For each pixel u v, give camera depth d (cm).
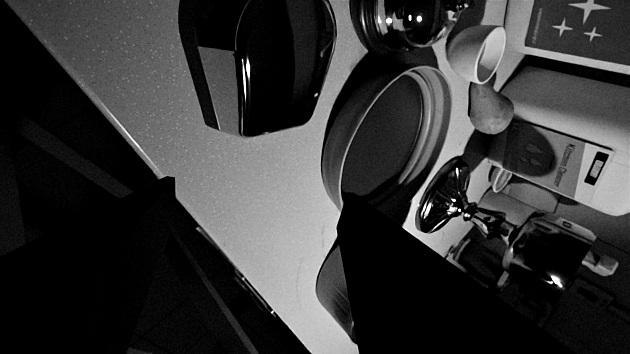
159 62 19.0
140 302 5.4
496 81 52.0
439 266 5.0
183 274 75.5
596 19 37.2
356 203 6.6
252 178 27.2
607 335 91.8
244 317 180.5
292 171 30.0
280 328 210.0
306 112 22.4
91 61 16.9
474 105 46.3
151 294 133.5
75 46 16.2
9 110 66.4
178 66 19.8
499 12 43.3
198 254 141.0
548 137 50.0
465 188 55.0
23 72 81.0
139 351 34.6
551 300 42.4
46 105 86.6
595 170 48.0
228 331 63.7
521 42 44.9
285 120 21.5
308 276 39.2
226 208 26.7
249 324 186.2
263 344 204.6
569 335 105.0
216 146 23.7
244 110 19.1
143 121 19.7
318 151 31.2
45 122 87.9
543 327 113.3
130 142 19.9
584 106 47.3
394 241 5.5
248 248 30.3
